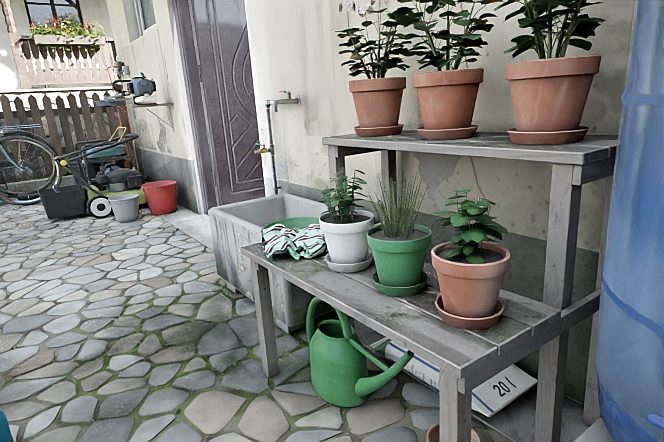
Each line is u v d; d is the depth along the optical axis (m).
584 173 0.837
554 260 0.908
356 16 1.668
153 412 1.342
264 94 2.369
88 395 1.447
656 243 0.567
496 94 1.267
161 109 3.952
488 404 1.194
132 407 1.373
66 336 1.834
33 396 1.470
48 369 1.608
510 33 1.197
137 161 5.155
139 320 1.929
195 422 1.289
